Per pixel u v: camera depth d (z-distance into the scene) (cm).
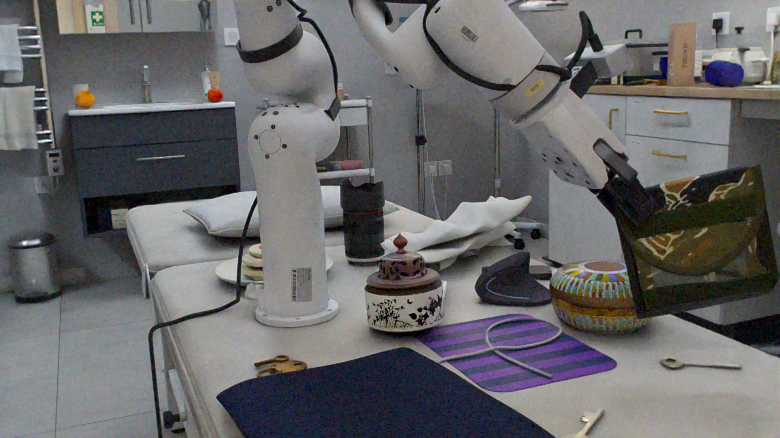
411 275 103.5
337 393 83.3
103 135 322.9
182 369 103.9
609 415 80.0
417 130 392.7
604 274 103.2
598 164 76.0
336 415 78.1
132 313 322.7
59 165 351.3
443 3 73.5
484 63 74.0
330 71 116.9
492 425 74.3
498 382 88.8
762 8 280.2
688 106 256.8
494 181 419.0
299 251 109.8
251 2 104.0
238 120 387.0
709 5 303.0
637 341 100.2
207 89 364.5
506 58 73.5
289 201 108.2
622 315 100.5
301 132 106.2
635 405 82.0
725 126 243.1
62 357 275.5
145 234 181.1
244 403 81.7
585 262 109.3
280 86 106.6
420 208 399.9
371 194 139.1
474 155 441.4
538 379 89.2
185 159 337.3
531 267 133.7
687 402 82.3
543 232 429.5
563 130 75.0
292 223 108.9
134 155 328.9
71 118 317.1
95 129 321.3
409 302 101.8
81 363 269.1
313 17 392.4
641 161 281.3
